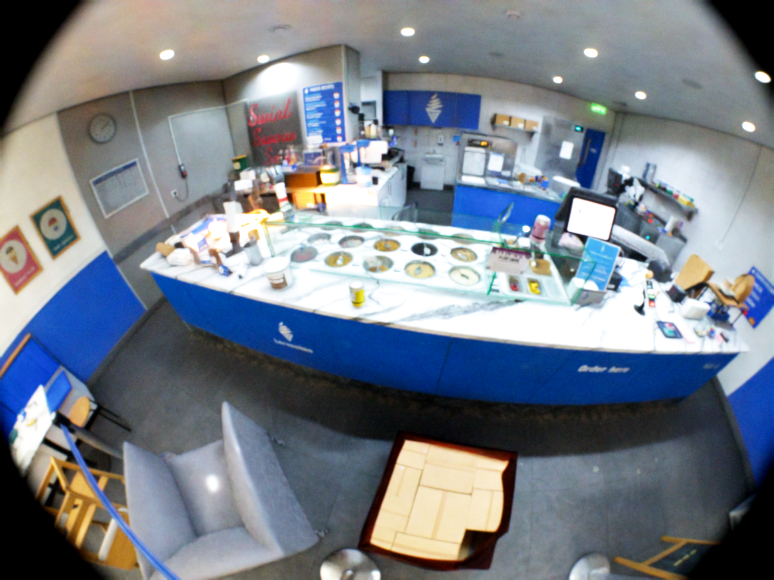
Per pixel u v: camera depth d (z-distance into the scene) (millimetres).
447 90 3814
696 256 975
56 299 832
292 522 587
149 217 1883
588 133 4048
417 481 804
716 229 1263
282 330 1310
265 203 2703
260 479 636
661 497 599
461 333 912
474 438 1310
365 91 4423
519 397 1268
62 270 894
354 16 1201
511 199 2573
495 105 3783
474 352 1048
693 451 718
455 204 2793
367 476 1134
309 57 2013
